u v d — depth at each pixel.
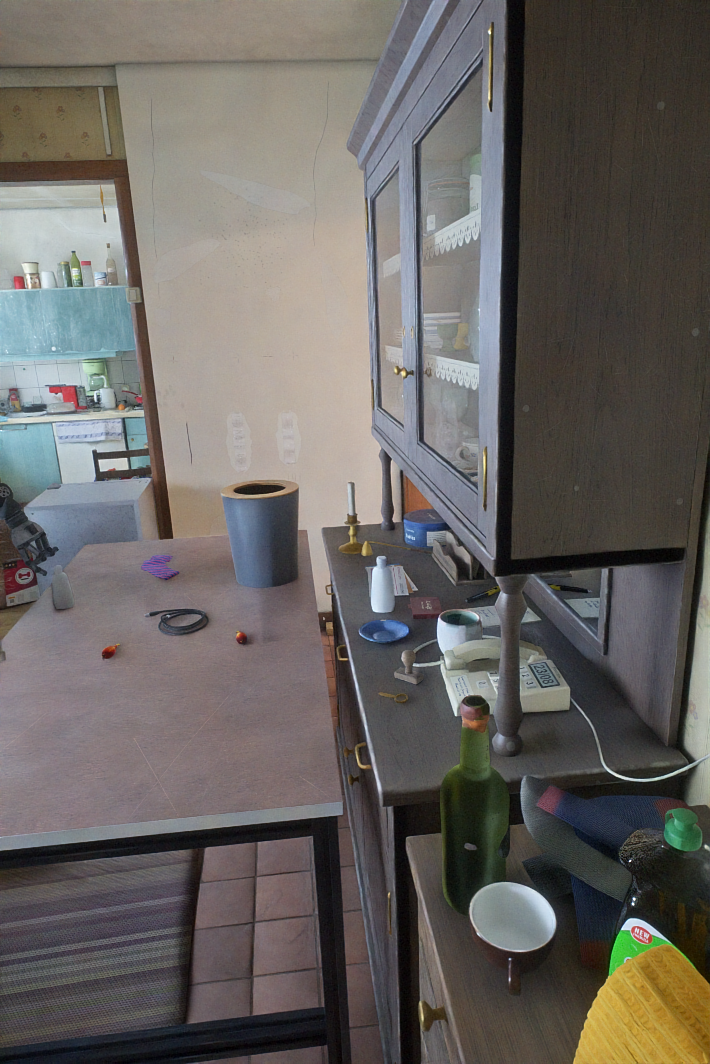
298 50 2.843
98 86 2.949
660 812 0.983
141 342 3.248
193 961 1.799
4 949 1.852
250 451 3.410
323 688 1.605
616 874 0.861
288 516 2.191
